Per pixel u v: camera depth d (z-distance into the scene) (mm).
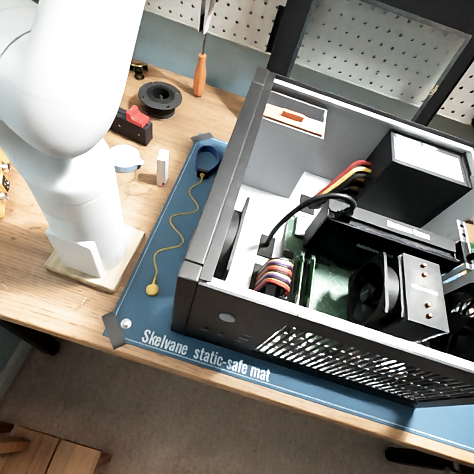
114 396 1106
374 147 580
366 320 400
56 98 214
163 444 1063
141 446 1048
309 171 665
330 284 523
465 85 660
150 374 1165
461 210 507
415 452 1049
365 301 421
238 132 419
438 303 381
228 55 755
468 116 709
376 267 446
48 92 209
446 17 557
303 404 449
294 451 1131
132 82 741
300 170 550
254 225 565
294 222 576
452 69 604
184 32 737
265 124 492
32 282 460
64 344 1159
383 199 565
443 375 332
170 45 770
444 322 368
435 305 378
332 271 537
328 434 1183
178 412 1121
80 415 1058
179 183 610
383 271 397
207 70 799
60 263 466
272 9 635
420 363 320
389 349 311
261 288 473
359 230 454
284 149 522
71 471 791
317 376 465
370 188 552
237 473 1063
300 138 497
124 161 587
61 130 231
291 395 452
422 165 504
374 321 396
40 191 308
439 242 468
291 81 521
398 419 463
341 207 465
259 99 469
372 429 450
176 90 695
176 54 785
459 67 600
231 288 310
